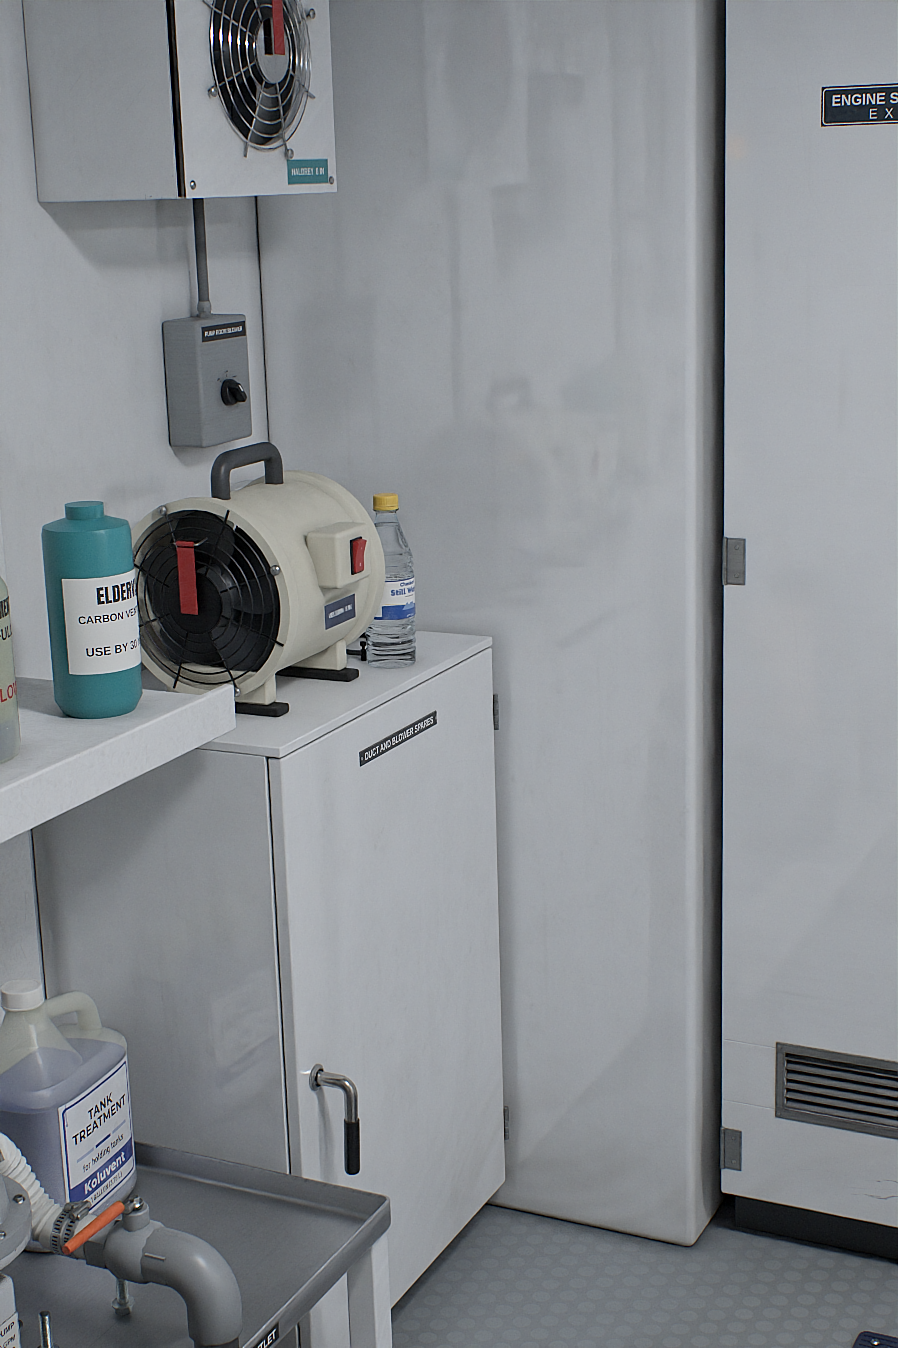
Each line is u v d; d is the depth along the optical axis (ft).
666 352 8.020
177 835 7.299
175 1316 6.574
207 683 7.425
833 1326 8.348
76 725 6.641
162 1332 6.485
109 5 7.010
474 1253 9.000
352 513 7.768
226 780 7.143
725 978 8.644
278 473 7.731
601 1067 8.947
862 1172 8.574
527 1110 9.176
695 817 8.487
